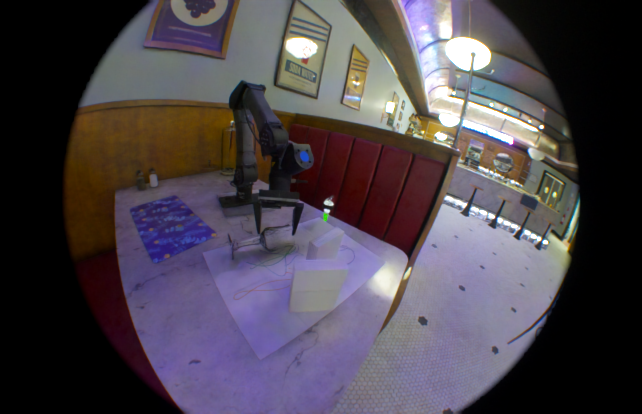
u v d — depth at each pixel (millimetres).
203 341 214
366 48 1716
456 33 1698
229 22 622
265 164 1242
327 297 309
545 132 2983
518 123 3769
